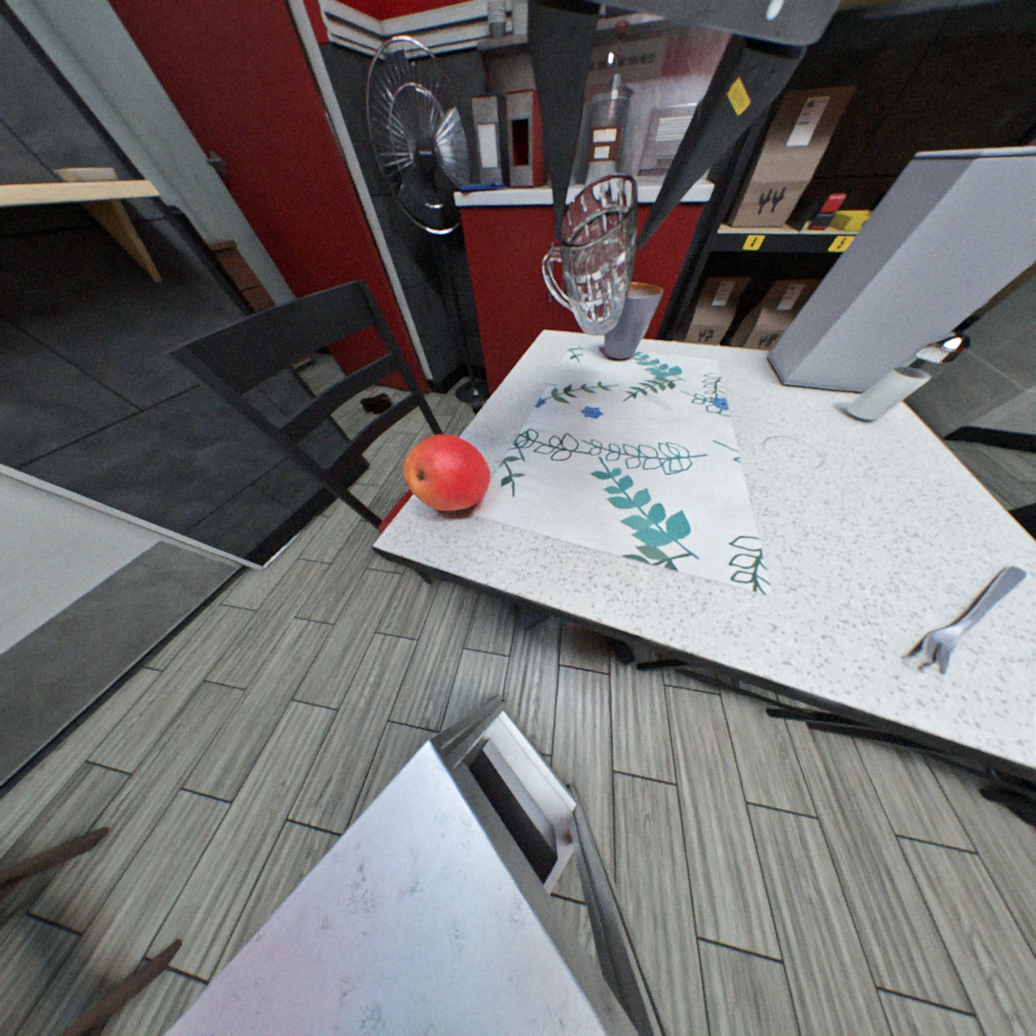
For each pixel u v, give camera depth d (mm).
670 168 190
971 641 166
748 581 193
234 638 893
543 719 736
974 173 204
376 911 190
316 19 789
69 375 577
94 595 731
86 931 548
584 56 135
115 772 696
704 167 179
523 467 274
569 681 789
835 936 518
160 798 664
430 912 189
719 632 174
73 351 573
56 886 584
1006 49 653
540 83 145
